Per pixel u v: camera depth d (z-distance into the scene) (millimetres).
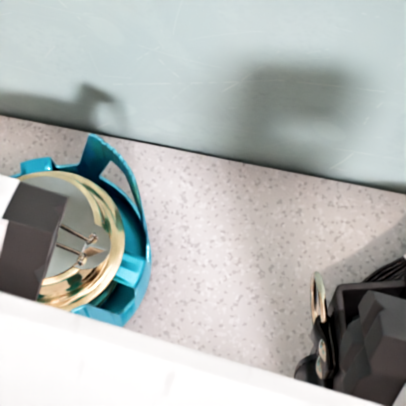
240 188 463
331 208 456
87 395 105
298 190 461
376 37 345
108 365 111
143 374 111
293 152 449
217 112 430
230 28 363
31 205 155
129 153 475
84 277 399
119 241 415
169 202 462
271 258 447
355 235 450
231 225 455
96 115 464
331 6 334
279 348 429
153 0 358
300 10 341
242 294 440
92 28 388
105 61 411
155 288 444
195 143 466
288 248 449
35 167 436
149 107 442
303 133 428
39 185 408
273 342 430
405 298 290
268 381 118
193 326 435
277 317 435
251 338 431
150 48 392
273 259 447
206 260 449
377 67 363
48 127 484
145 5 363
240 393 114
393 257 444
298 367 333
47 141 480
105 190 460
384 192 458
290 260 446
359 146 427
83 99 451
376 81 373
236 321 435
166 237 455
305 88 391
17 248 152
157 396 109
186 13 361
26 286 156
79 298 404
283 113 416
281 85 393
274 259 447
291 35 357
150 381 110
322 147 437
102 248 393
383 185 458
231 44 373
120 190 447
